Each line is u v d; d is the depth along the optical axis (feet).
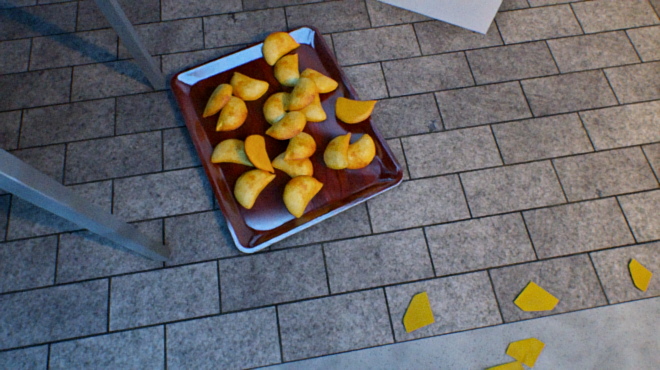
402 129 2.825
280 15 3.198
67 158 2.732
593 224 2.578
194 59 3.038
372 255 2.498
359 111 2.743
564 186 2.673
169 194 2.640
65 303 2.386
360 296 2.408
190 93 2.910
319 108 2.812
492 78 2.986
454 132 2.818
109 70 2.998
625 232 2.559
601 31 3.153
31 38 3.104
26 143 2.772
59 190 1.477
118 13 2.272
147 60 2.644
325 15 3.200
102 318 2.356
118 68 3.005
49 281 2.432
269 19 3.182
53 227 2.555
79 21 3.167
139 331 2.330
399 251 2.508
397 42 3.105
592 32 3.149
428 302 2.383
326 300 2.398
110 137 2.792
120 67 3.008
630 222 2.584
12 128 2.815
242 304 2.388
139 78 2.973
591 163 2.735
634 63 3.042
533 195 2.649
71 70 2.996
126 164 2.718
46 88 2.937
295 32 3.061
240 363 2.271
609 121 2.856
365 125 2.791
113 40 3.100
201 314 2.366
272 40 2.961
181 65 3.017
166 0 3.250
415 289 2.424
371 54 3.062
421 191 2.655
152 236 2.537
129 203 2.616
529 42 3.110
